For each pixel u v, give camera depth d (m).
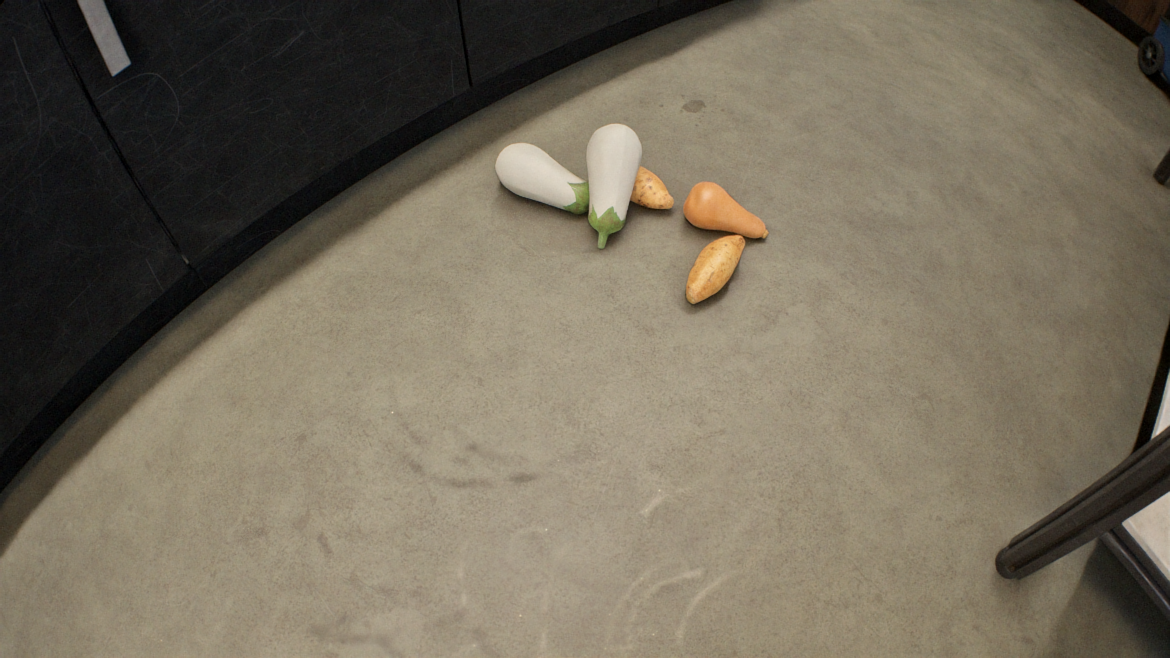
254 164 0.716
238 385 0.788
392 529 0.704
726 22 1.191
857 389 0.782
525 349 0.807
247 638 0.642
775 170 0.960
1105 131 1.136
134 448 0.747
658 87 1.060
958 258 0.890
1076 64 1.303
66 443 0.750
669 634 0.655
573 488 0.726
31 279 0.539
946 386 0.786
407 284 0.856
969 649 0.634
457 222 0.906
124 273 0.658
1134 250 0.937
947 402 0.775
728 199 0.853
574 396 0.777
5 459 0.691
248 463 0.738
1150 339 0.837
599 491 0.725
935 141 1.026
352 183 0.949
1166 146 1.164
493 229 0.898
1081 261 0.908
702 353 0.804
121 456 0.741
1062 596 0.653
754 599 0.670
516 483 0.729
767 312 0.833
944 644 0.638
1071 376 0.797
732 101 1.045
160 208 0.644
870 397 0.778
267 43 0.600
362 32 0.688
